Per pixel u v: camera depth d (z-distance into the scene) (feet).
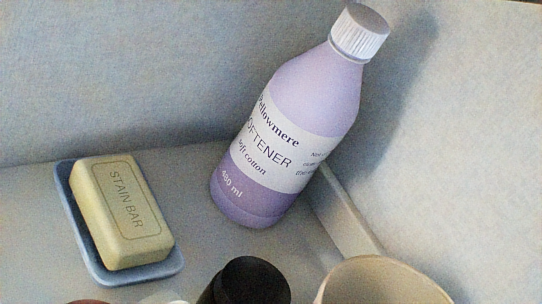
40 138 1.769
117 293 1.668
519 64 1.605
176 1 1.620
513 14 1.598
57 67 1.593
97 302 1.438
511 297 1.694
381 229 2.019
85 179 1.708
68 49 1.565
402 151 1.924
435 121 1.824
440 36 1.775
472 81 1.717
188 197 1.985
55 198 1.774
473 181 1.751
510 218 1.676
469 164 1.755
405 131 1.907
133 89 1.806
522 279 1.664
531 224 1.630
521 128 1.623
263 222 1.985
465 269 1.800
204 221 1.951
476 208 1.753
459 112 1.760
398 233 1.970
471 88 1.722
